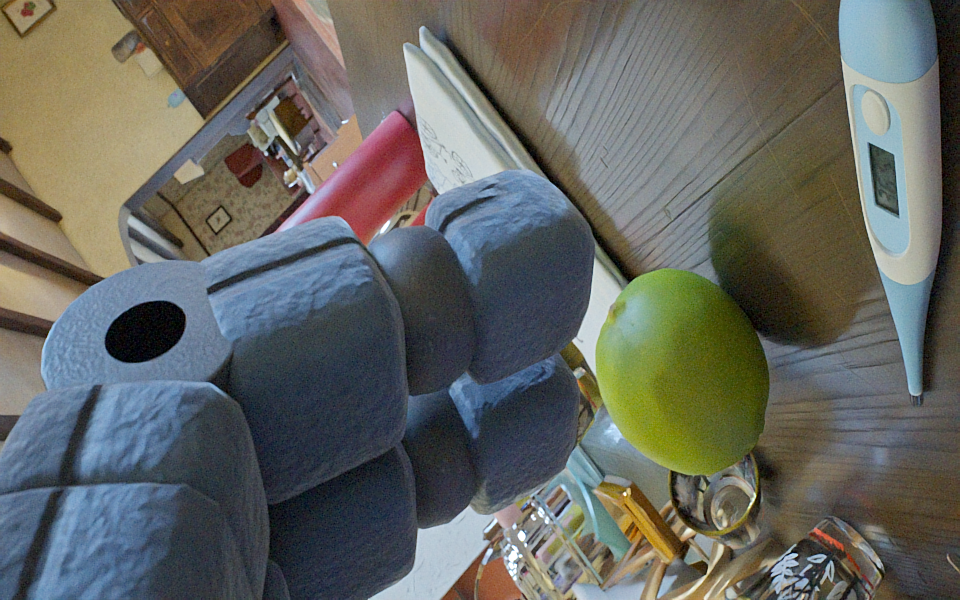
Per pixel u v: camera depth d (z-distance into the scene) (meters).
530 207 0.080
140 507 0.053
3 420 3.255
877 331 0.235
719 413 0.278
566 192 0.396
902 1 0.140
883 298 0.221
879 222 0.184
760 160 0.230
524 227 0.078
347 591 0.084
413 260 0.075
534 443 0.091
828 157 0.203
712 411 0.278
